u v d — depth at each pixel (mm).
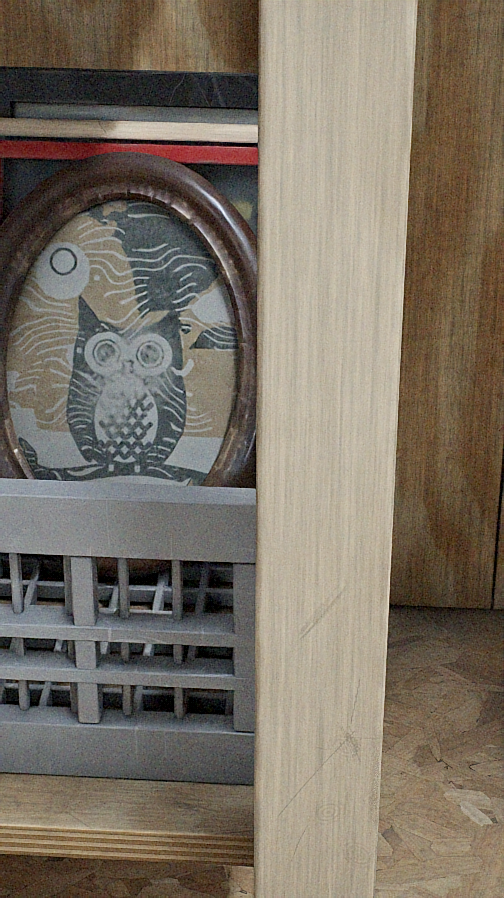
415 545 1318
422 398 1262
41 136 1013
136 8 1146
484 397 1258
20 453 990
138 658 857
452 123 1167
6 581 999
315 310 660
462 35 1139
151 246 987
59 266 991
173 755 870
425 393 1260
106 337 991
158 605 979
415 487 1295
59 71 1022
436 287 1221
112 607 978
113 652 964
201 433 990
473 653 1303
